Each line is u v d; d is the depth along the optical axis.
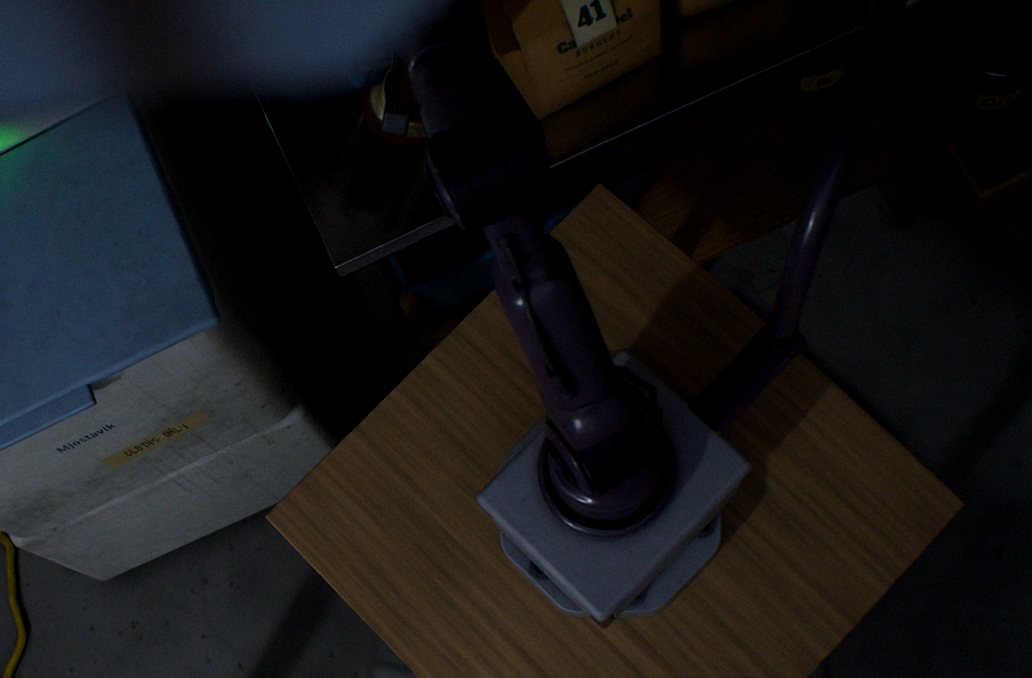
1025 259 2.040
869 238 2.134
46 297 1.627
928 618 1.967
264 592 2.312
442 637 1.423
